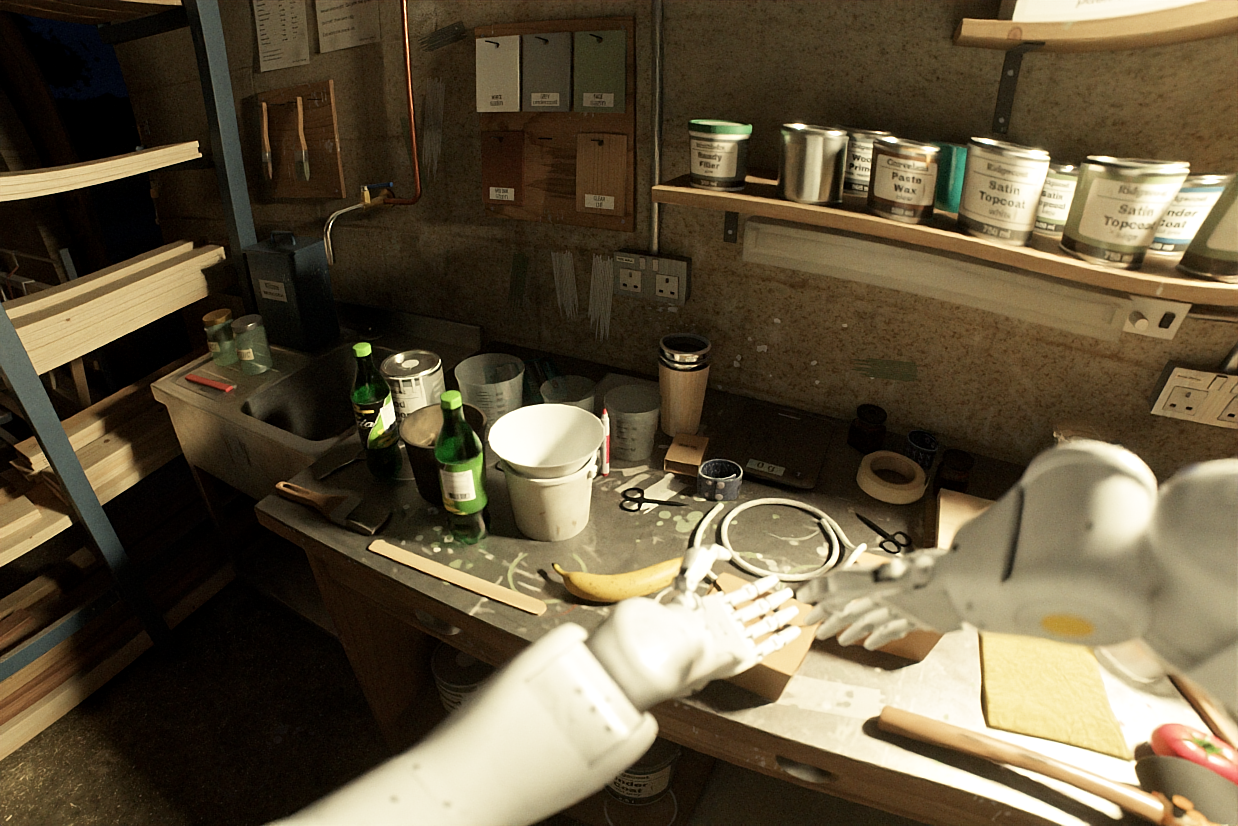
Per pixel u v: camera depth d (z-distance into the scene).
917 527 0.889
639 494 0.980
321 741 1.485
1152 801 0.472
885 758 0.574
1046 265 0.630
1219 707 0.585
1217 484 0.235
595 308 1.306
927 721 0.578
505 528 0.918
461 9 1.103
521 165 1.193
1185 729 0.524
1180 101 0.675
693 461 1.011
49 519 1.349
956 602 0.341
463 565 0.852
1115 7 0.564
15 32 2.227
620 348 1.326
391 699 1.306
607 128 1.090
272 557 1.813
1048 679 0.623
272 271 1.445
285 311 1.492
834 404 1.154
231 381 1.413
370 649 1.207
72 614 1.365
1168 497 0.242
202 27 1.298
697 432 1.123
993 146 0.619
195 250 1.663
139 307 1.466
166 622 1.688
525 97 1.112
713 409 1.196
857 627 0.494
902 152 0.674
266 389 1.367
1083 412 0.911
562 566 0.850
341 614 1.109
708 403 1.215
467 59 1.155
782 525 0.910
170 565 1.773
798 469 0.997
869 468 0.981
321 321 1.534
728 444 1.062
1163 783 0.479
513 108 1.133
